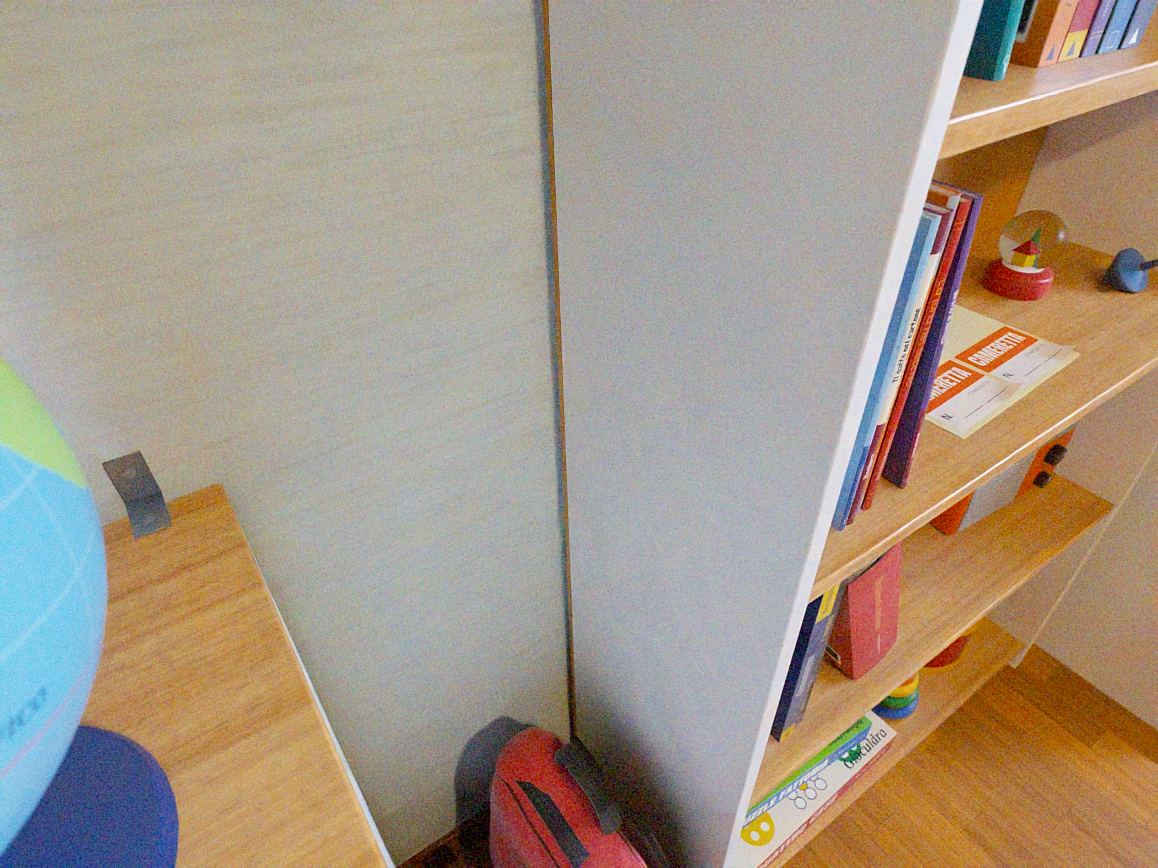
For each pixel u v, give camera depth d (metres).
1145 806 1.119
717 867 0.797
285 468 0.566
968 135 0.326
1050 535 1.007
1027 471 1.010
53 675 0.198
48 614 0.194
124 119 0.393
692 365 0.491
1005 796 1.134
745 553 0.522
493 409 0.662
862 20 0.302
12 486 0.189
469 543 0.739
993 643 1.276
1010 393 0.689
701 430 0.511
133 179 0.410
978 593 0.929
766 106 0.359
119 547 0.474
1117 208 0.914
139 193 0.415
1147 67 0.393
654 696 0.765
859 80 0.313
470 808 1.040
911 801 1.131
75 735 0.354
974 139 0.330
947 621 0.895
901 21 0.289
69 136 0.383
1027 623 1.254
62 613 0.201
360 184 0.485
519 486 0.738
